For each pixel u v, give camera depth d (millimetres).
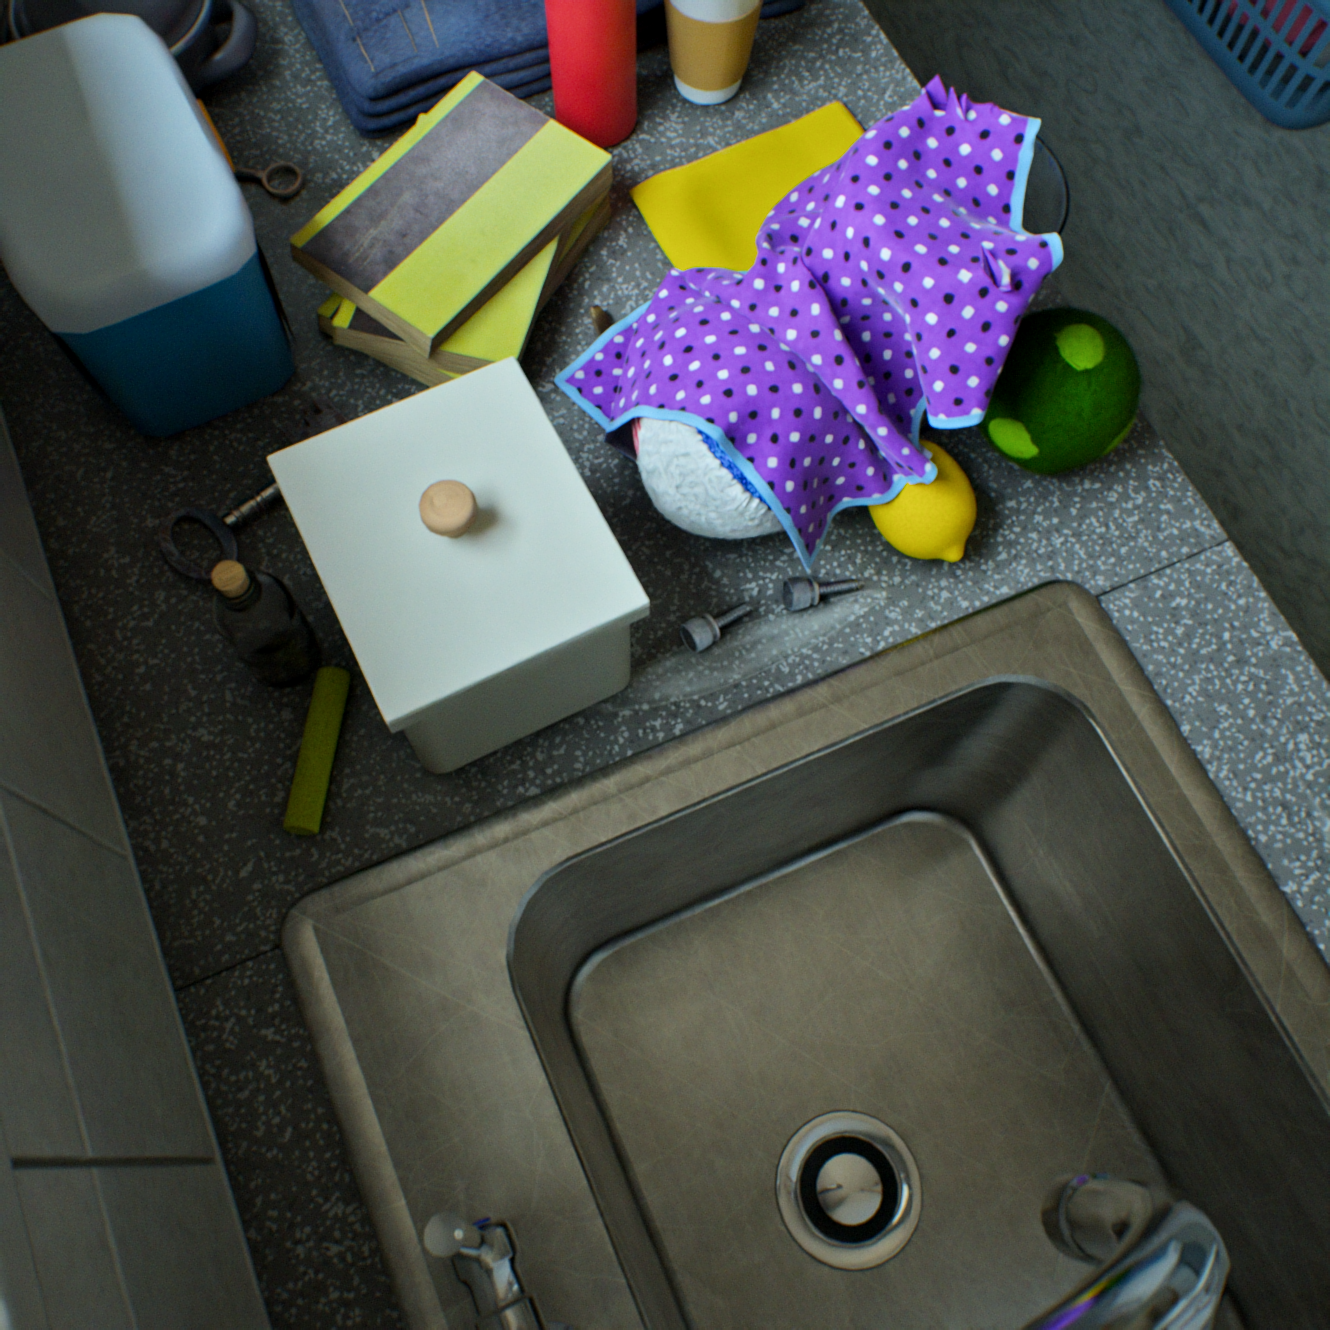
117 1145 460
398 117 781
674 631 670
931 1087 785
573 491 573
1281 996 600
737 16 737
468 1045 587
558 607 551
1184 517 700
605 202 759
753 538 692
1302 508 1730
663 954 813
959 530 651
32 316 741
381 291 687
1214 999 641
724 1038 794
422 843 625
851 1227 754
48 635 630
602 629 554
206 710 650
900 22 2061
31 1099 407
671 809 631
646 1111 777
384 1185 563
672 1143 771
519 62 784
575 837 625
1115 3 2083
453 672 539
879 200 570
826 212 583
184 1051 578
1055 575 685
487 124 733
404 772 639
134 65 643
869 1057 791
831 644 668
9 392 721
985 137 593
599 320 736
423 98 781
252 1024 592
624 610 551
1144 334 1835
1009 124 591
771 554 688
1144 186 1939
